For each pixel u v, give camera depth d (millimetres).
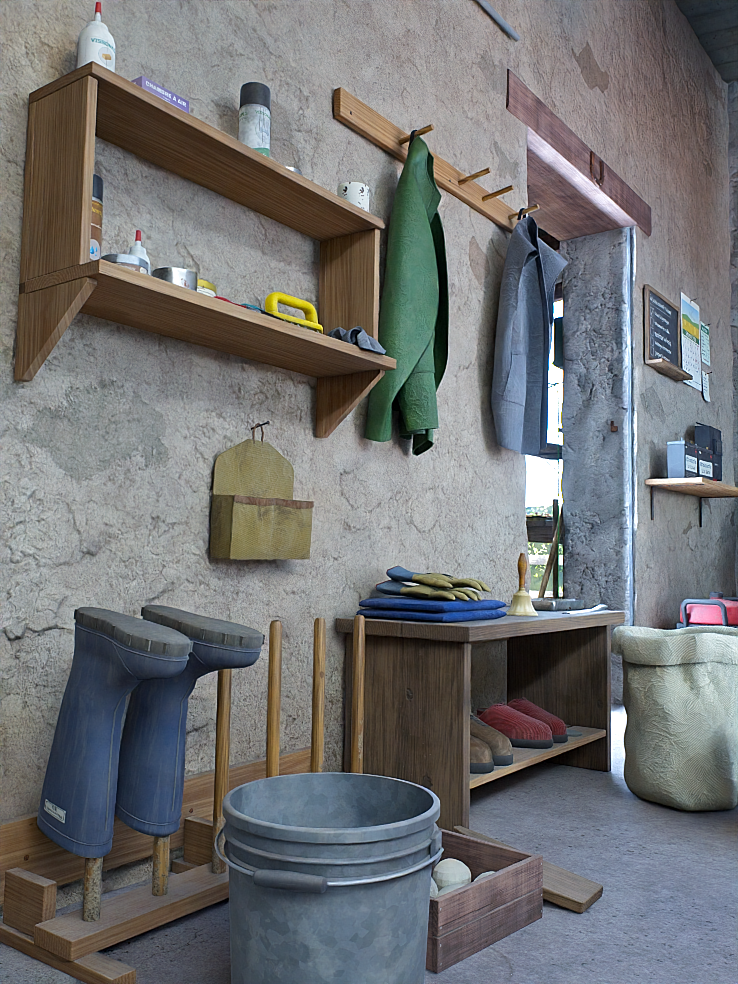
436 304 2196
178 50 1733
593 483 3836
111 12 1603
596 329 3892
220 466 1758
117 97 1425
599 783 2360
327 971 1019
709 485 3778
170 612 1420
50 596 1455
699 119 4668
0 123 1418
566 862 1728
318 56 2080
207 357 1765
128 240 1621
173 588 1669
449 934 1271
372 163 2246
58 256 1368
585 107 3404
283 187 1758
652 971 1270
